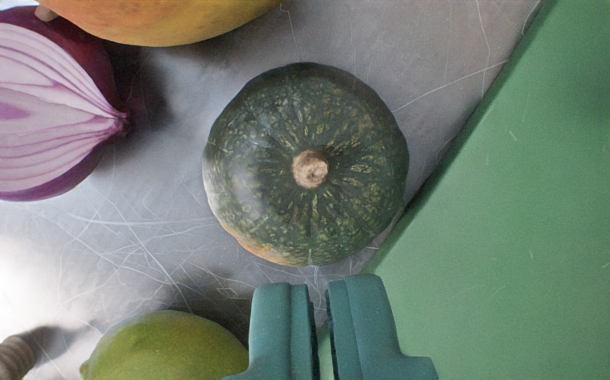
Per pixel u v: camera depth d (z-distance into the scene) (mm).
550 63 188
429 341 208
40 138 160
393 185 168
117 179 210
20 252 216
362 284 92
